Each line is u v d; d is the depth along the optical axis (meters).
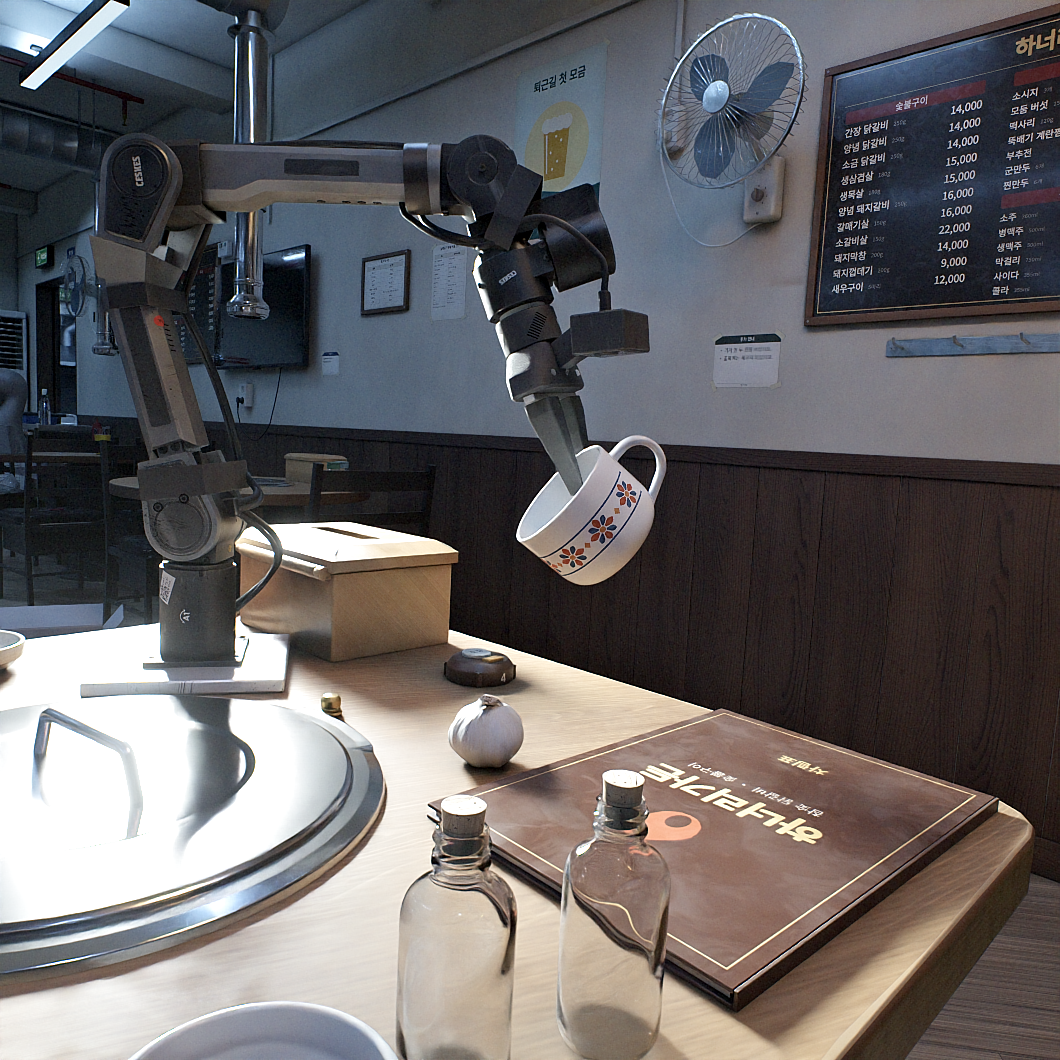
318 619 0.797
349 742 0.566
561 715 0.668
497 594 3.159
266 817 0.443
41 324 7.134
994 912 0.440
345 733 0.583
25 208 6.902
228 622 0.731
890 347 2.086
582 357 0.699
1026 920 1.716
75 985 0.323
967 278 1.947
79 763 0.500
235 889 0.382
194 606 0.707
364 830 0.454
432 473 2.569
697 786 0.520
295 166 0.676
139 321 0.687
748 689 2.419
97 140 4.608
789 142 2.255
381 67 3.525
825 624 2.245
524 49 2.934
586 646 2.853
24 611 3.100
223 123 4.552
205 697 0.632
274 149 0.677
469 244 0.691
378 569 0.803
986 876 0.443
